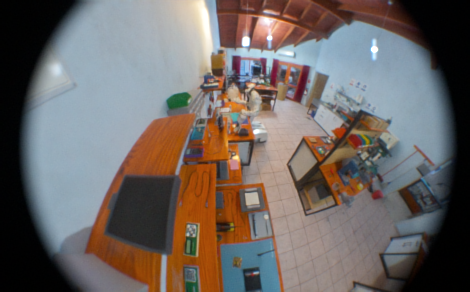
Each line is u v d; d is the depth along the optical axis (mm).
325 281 511
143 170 195
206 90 946
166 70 408
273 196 1657
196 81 964
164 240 95
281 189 1744
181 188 533
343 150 967
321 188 1361
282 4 1279
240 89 5136
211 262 283
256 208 809
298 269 758
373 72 1078
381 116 1210
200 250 317
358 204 1265
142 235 90
